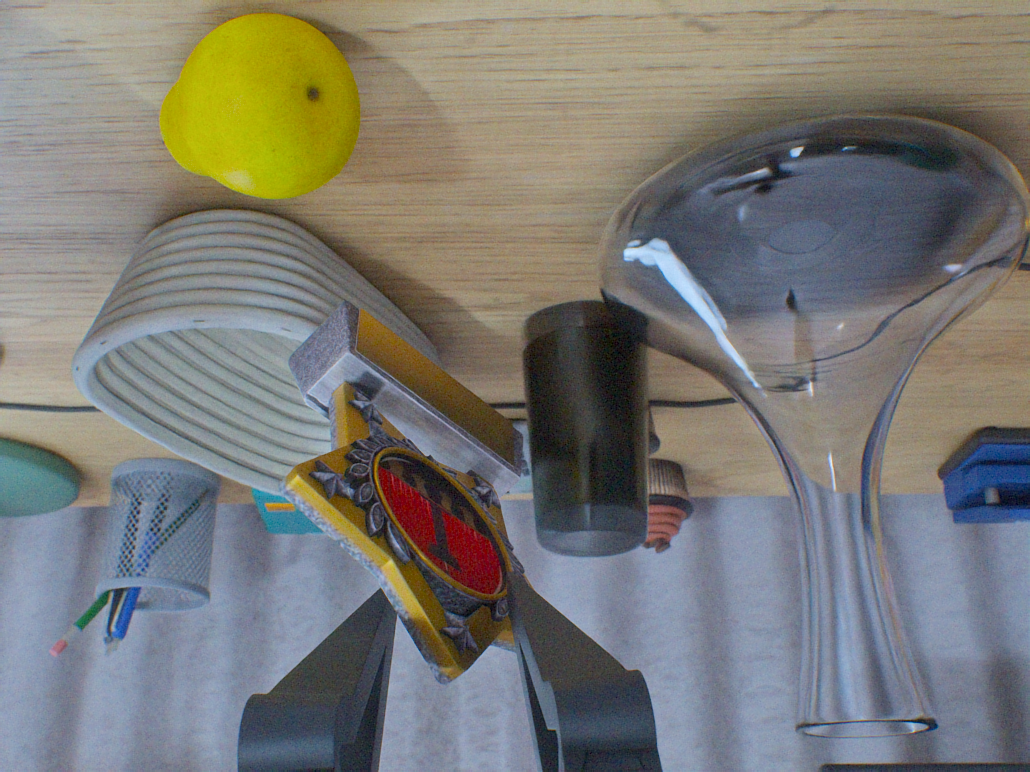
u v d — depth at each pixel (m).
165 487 0.873
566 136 0.502
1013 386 0.753
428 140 0.504
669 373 0.729
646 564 0.975
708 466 0.887
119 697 0.926
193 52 0.415
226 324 0.504
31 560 0.982
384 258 0.596
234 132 0.402
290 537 0.990
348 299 0.568
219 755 0.905
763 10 0.433
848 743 0.915
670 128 0.498
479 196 0.544
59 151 0.510
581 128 0.497
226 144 0.406
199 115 0.406
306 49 0.409
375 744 0.270
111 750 0.910
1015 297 0.642
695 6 0.431
